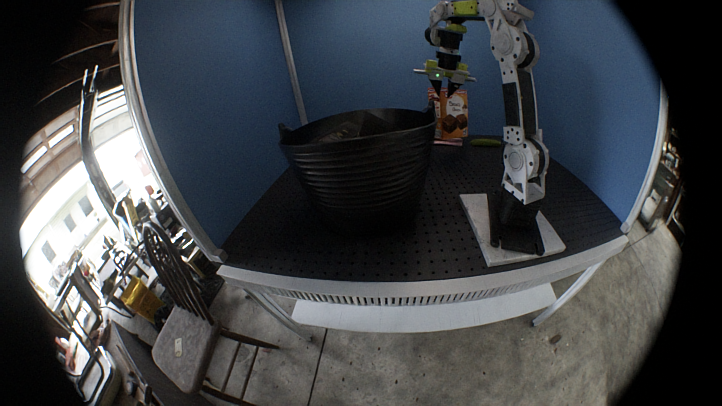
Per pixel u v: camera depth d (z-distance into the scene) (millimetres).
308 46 745
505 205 305
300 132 454
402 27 631
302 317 742
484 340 635
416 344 733
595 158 285
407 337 775
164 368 288
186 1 161
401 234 396
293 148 277
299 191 635
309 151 266
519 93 208
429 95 539
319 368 695
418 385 554
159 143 259
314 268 358
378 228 373
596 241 195
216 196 448
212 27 302
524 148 239
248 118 570
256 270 369
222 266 391
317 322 716
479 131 877
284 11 611
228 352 743
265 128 675
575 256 209
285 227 482
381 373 642
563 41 218
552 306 462
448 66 398
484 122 839
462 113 554
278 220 514
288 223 494
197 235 351
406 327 639
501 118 795
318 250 397
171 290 523
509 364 471
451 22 301
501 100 735
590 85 198
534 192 267
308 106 955
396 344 756
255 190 626
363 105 918
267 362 717
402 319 672
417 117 415
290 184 696
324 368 694
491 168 562
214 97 404
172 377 271
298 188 656
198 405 324
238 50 448
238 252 424
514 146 264
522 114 224
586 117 283
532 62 168
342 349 776
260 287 355
